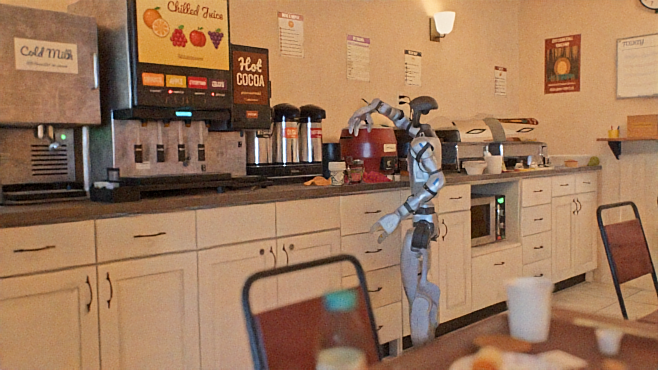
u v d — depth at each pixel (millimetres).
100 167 2395
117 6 2219
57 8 2562
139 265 2125
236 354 2422
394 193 3075
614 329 1032
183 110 2330
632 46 4560
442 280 3381
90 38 2188
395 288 3099
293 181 3008
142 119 2259
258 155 3023
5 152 2245
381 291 3024
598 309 4018
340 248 2823
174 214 2214
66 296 1956
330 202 2762
